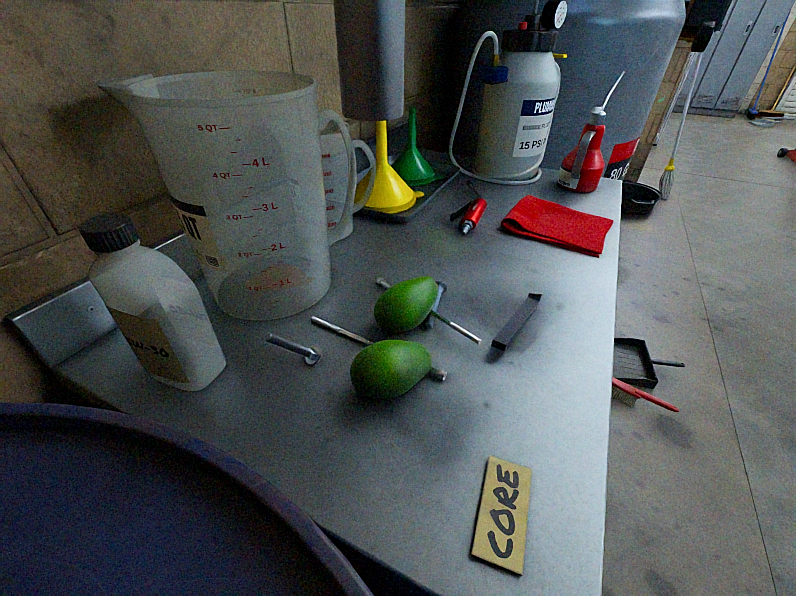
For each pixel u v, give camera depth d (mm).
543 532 283
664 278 2145
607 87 923
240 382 391
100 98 388
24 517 187
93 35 368
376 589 325
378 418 359
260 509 187
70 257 404
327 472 317
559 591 254
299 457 327
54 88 353
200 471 205
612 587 994
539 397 381
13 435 222
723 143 4362
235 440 339
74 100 369
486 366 413
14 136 338
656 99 2721
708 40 967
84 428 217
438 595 252
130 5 389
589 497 304
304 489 305
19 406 217
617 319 1855
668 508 1154
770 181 3402
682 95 5483
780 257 2347
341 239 632
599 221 681
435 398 378
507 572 262
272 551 177
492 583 257
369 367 343
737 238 2536
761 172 3590
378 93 138
